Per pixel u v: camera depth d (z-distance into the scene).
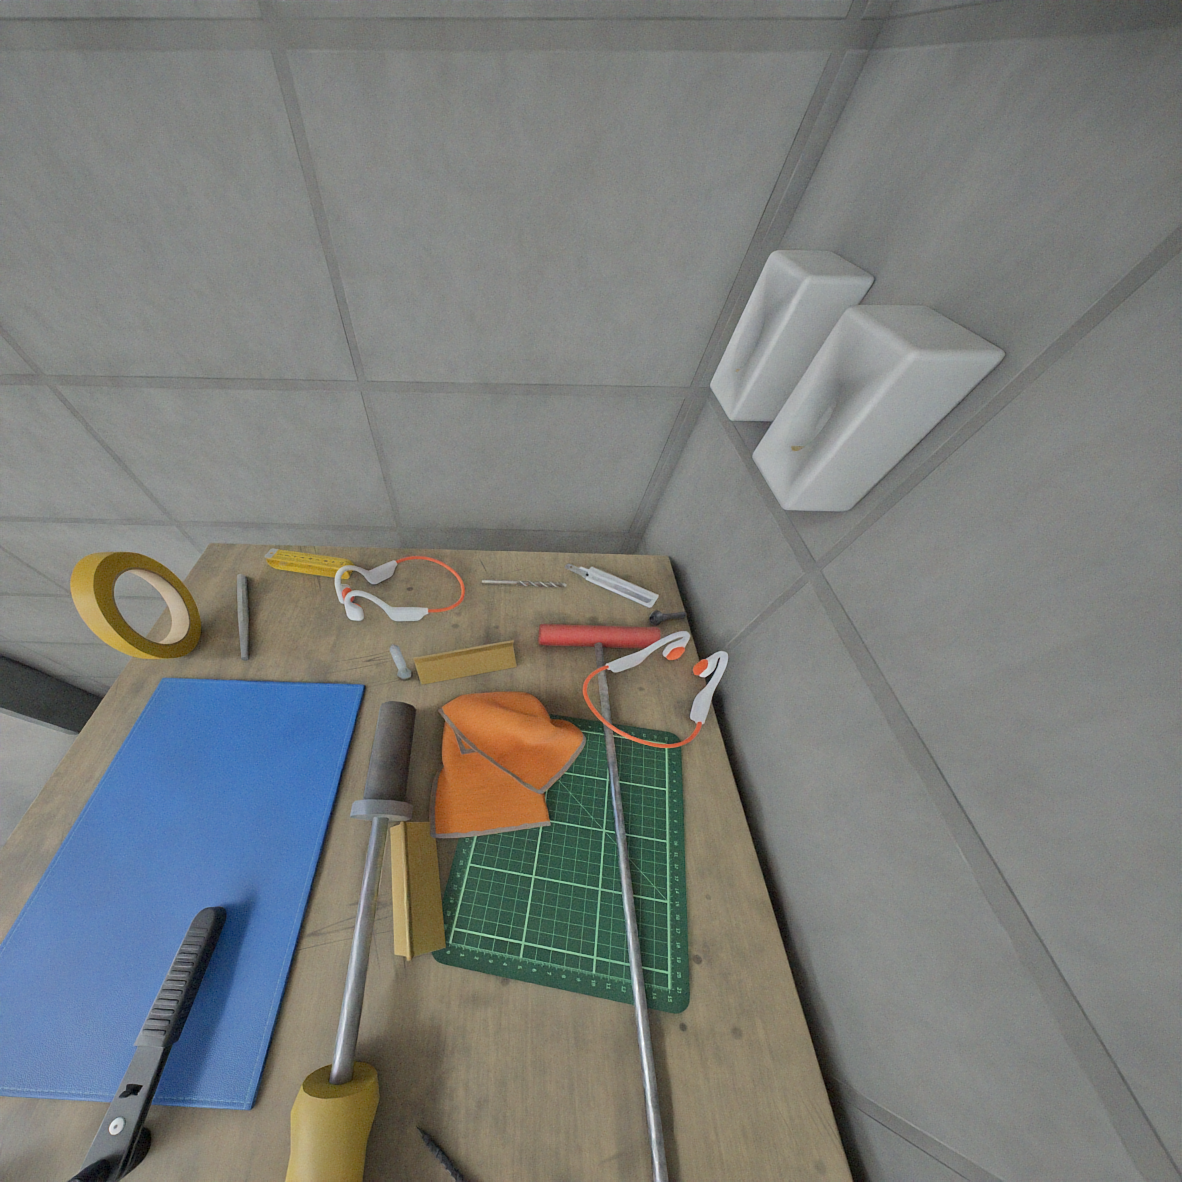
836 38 0.242
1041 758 0.152
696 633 0.422
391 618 0.393
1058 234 0.155
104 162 0.297
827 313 0.246
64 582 0.766
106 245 0.337
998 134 0.176
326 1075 0.205
